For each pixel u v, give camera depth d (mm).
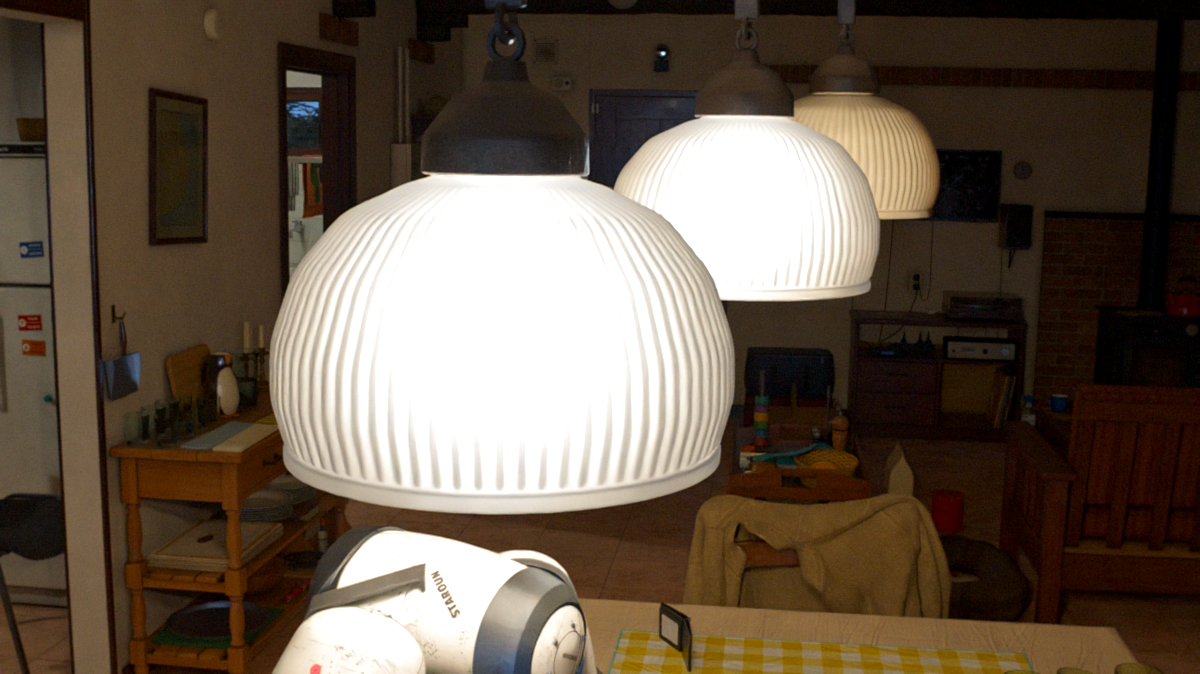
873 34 7755
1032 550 4811
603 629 2566
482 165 691
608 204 697
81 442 3798
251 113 4844
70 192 3688
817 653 2454
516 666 861
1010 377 7508
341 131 5968
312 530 5176
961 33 7684
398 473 640
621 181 1231
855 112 1670
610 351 639
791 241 1137
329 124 5971
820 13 6790
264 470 4037
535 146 693
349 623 839
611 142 8062
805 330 8069
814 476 3738
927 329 7966
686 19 7891
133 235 3964
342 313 652
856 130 1654
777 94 1209
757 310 8091
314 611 898
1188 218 7588
